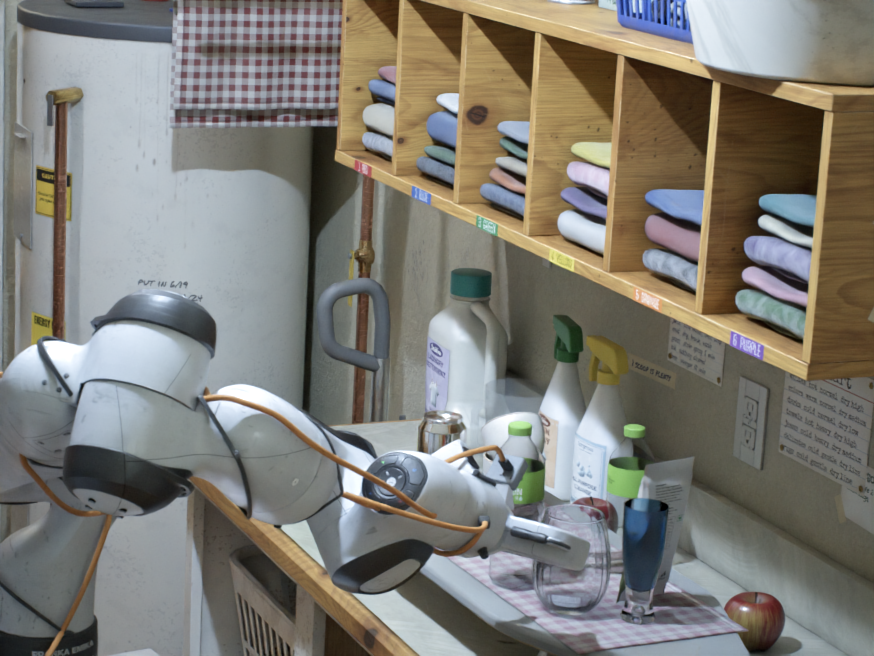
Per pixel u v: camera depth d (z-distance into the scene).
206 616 3.727
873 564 2.834
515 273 3.727
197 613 3.698
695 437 3.220
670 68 2.789
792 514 2.998
